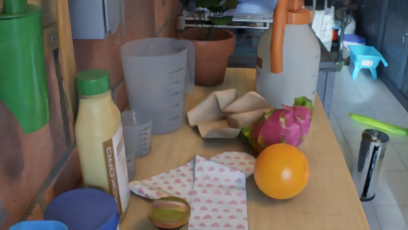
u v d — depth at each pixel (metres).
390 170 2.054
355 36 3.797
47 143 0.468
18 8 0.290
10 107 0.311
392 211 1.733
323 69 1.438
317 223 0.489
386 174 2.020
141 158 0.631
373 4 3.568
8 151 0.375
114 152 0.445
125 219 0.496
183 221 0.446
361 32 3.963
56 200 0.414
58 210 0.399
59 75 0.498
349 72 3.499
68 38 0.422
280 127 0.593
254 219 0.500
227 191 0.545
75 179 0.562
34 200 0.435
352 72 3.501
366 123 2.544
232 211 0.511
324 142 0.680
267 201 0.534
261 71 0.762
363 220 0.490
